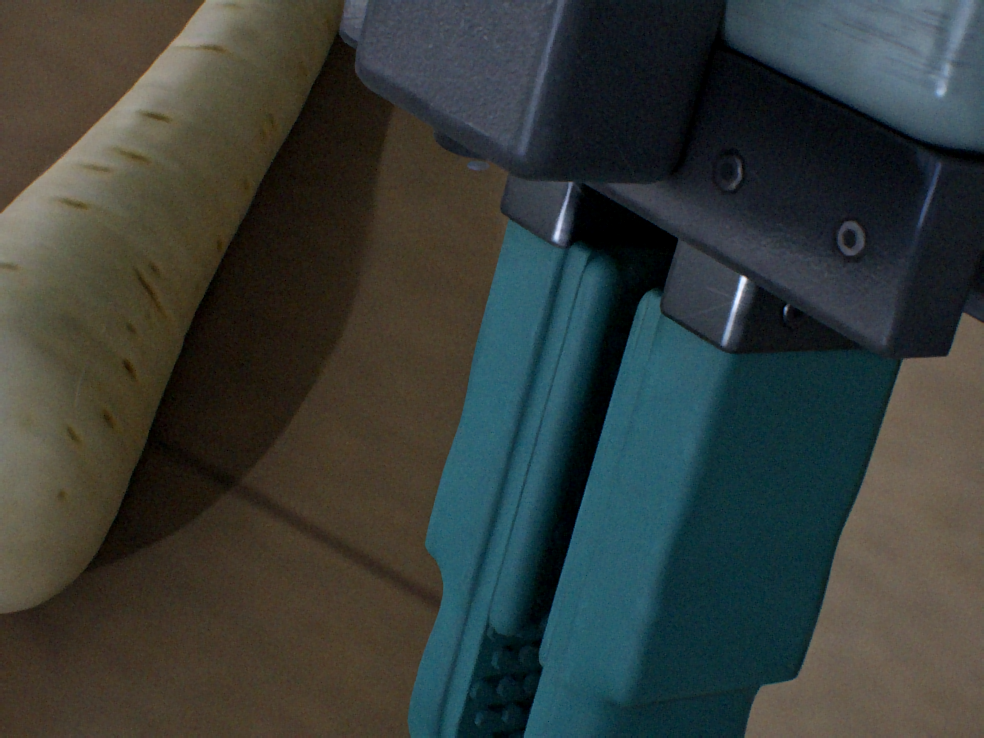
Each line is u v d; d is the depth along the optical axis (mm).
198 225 512
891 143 233
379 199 548
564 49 238
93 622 509
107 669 503
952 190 230
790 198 244
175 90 522
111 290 492
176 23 576
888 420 509
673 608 278
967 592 490
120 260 496
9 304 481
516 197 288
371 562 508
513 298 291
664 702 289
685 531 273
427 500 513
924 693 481
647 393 274
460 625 302
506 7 242
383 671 496
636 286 289
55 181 507
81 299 487
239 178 523
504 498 295
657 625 277
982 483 500
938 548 495
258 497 517
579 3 236
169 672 502
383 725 491
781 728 481
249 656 501
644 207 260
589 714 285
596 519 282
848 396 280
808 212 242
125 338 492
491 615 298
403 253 541
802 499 283
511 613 297
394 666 497
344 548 510
